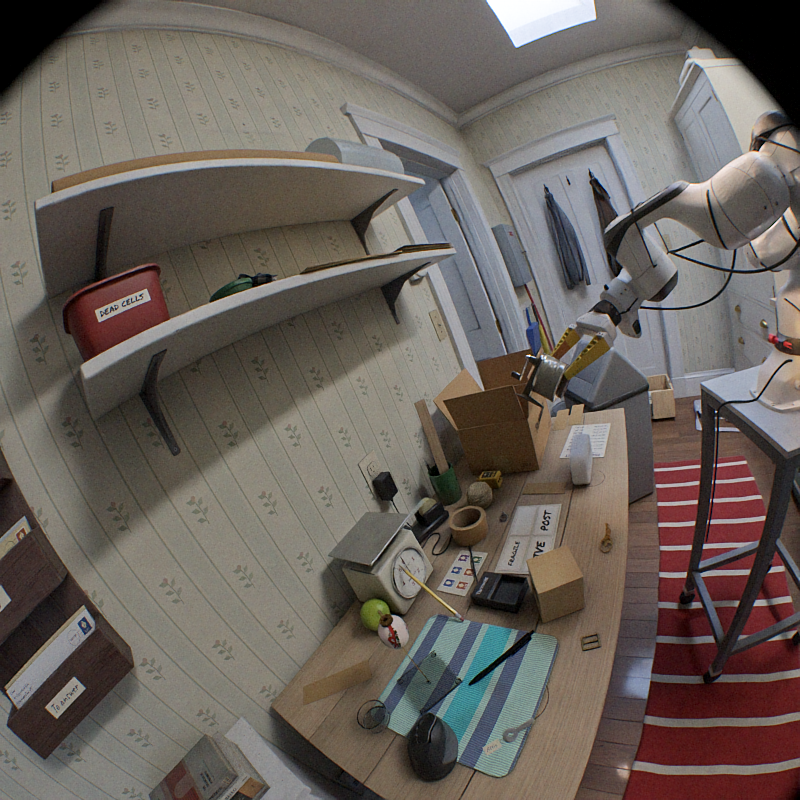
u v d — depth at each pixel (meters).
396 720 0.459
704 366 1.745
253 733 0.478
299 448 0.729
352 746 0.442
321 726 0.497
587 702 0.345
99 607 0.385
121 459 0.445
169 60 0.362
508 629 0.526
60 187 0.192
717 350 1.611
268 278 0.455
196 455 0.553
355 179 0.617
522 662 0.456
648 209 0.345
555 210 1.892
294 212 0.655
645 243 0.419
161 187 0.309
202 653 0.514
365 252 0.933
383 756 0.409
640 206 0.370
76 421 0.384
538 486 0.837
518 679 0.434
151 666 0.435
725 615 0.728
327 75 0.824
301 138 0.742
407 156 1.257
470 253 1.896
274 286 0.431
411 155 1.258
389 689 0.521
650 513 1.370
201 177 0.346
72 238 0.259
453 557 0.768
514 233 2.022
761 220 0.161
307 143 0.760
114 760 0.322
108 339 0.307
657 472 1.553
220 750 0.385
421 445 1.071
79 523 0.380
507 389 0.808
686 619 0.842
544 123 1.504
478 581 0.632
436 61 1.046
